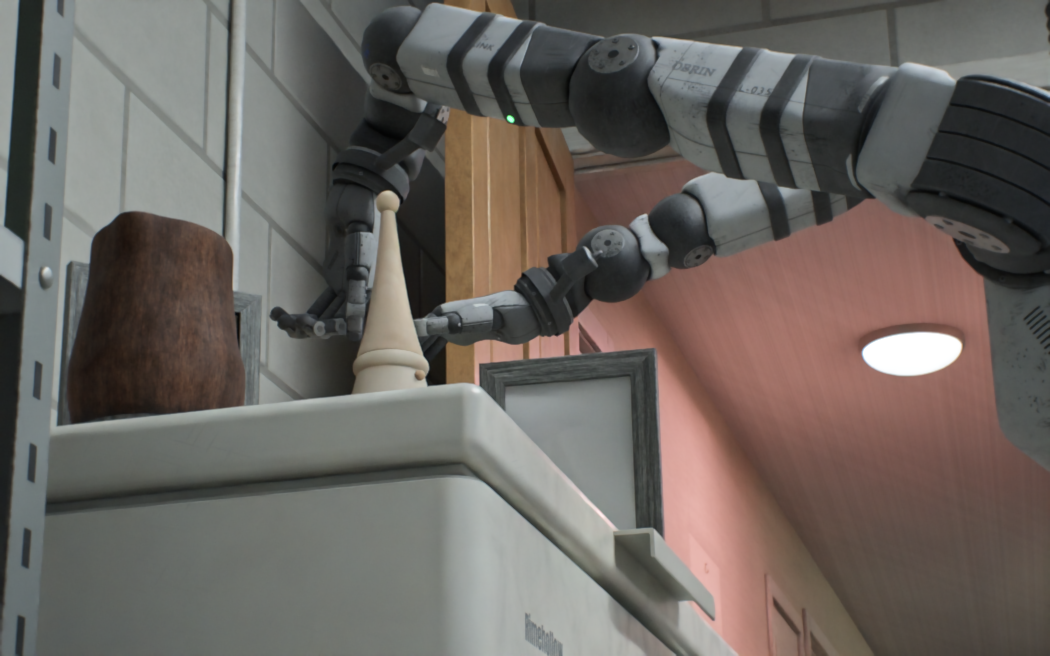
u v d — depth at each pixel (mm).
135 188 2505
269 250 2918
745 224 1856
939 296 5617
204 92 2752
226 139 2806
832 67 1446
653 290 5534
